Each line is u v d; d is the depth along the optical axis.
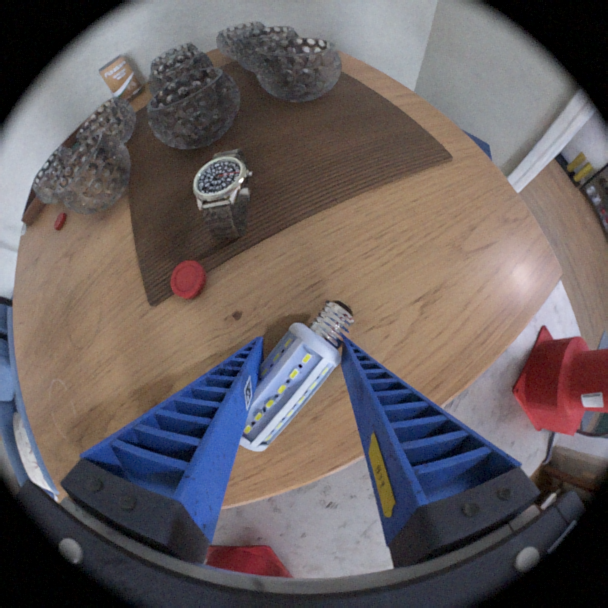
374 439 0.070
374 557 0.192
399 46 0.443
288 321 0.167
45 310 0.187
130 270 0.184
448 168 0.187
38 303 0.191
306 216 0.179
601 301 0.778
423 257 0.170
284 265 0.175
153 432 0.054
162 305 0.175
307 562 0.197
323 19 0.312
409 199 0.181
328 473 0.144
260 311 0.169
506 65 0.248
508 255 0.167
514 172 0.524
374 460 0.067
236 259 0.178
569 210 0.939
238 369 0.104
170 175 0.200
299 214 0.180
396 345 0.159
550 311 0.246
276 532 0.213
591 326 0.762
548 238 0.906
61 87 0.141
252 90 0.226
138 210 0.195
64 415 0.158
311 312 0.167
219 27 0.256
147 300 0.177
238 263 0.178
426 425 0.064
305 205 0.181
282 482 0.143
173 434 0.055
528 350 0.239
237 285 0.174
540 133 0.328
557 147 0.297
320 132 0.199
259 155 0.196
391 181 0.186
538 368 0.205
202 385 0.091
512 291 0.160
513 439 0.214
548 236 0.908
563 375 0.159
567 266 0.861
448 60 0.422
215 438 0.060
